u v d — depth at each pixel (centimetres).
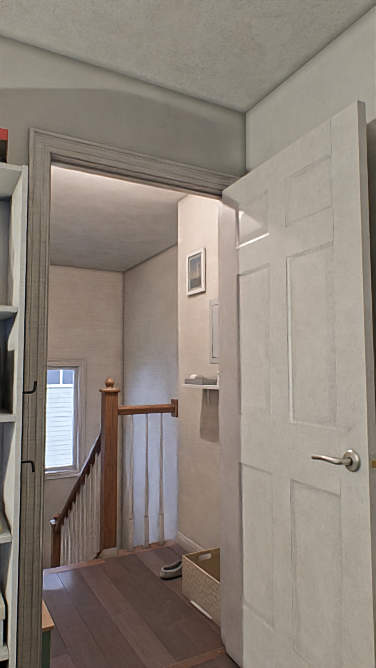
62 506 526.4
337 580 140.9
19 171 138.7
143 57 181.2
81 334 550.3
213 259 291.5
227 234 205.3
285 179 169.5
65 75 179.8
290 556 160.1
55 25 164.2
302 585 154.4
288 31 167.4
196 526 299.0
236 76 193.1
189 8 156.6
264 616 172.9
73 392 547.2
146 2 154.0
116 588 255.0
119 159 187.3
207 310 295.9
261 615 174.9
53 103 176.7
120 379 569.9
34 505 162.6
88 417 547.6
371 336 135.1
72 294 548.3
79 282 553.4
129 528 307.0
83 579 265.9
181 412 322.7
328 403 146.2
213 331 287.8
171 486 445.0
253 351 184.5
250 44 174.1
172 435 446.8
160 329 479.4
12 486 134.7
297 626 156.8
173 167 199.0
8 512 140.1
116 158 186.7
